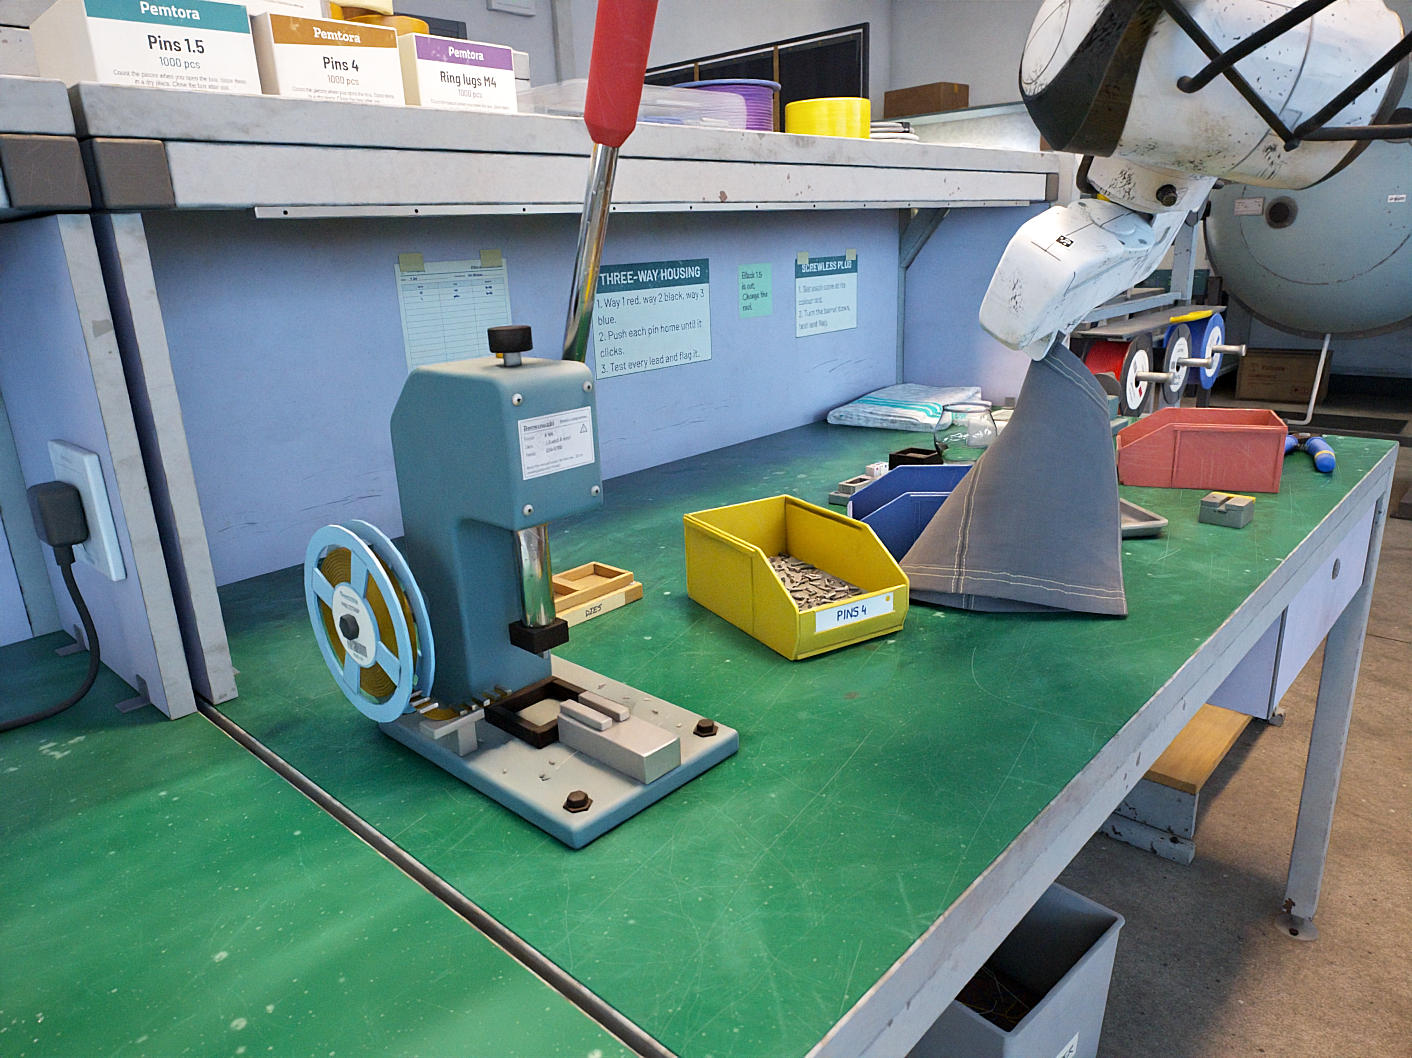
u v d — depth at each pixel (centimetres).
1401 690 221.6
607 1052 36.7
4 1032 38.9
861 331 161.9
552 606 57.0
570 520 106.9
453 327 104.3
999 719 60.1
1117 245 61.9
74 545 67.5
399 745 60.0
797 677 66.9
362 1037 37.9
